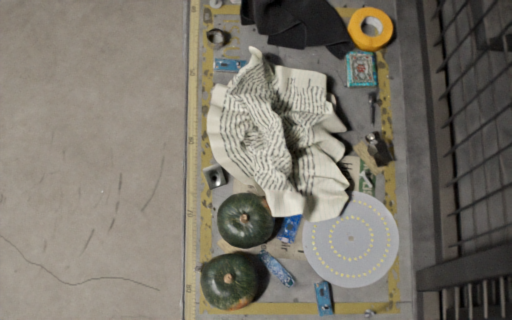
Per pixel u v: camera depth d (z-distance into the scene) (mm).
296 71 887
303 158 853
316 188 858
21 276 1767
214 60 907
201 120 890
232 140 858
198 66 904
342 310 838
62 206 1805
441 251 817
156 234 1789
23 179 1820
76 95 1868
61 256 1778
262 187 823
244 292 796
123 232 1790
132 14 1917
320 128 850
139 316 1746
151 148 1836
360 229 858
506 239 647
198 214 865
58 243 1785
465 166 876
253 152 827
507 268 560
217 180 868
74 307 1751
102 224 1795
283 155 817
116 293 1758
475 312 698
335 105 880
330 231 857
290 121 874
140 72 1880
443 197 827
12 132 1847
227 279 788
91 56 1891
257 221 811
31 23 1914
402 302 842
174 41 1899
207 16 920
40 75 1881
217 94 881
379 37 890
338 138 884
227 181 873
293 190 830
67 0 1928
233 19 919
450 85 812
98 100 1864
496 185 871
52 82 1876
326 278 846
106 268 1771
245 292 797
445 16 920
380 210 863
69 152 1835
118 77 1878
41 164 1829
